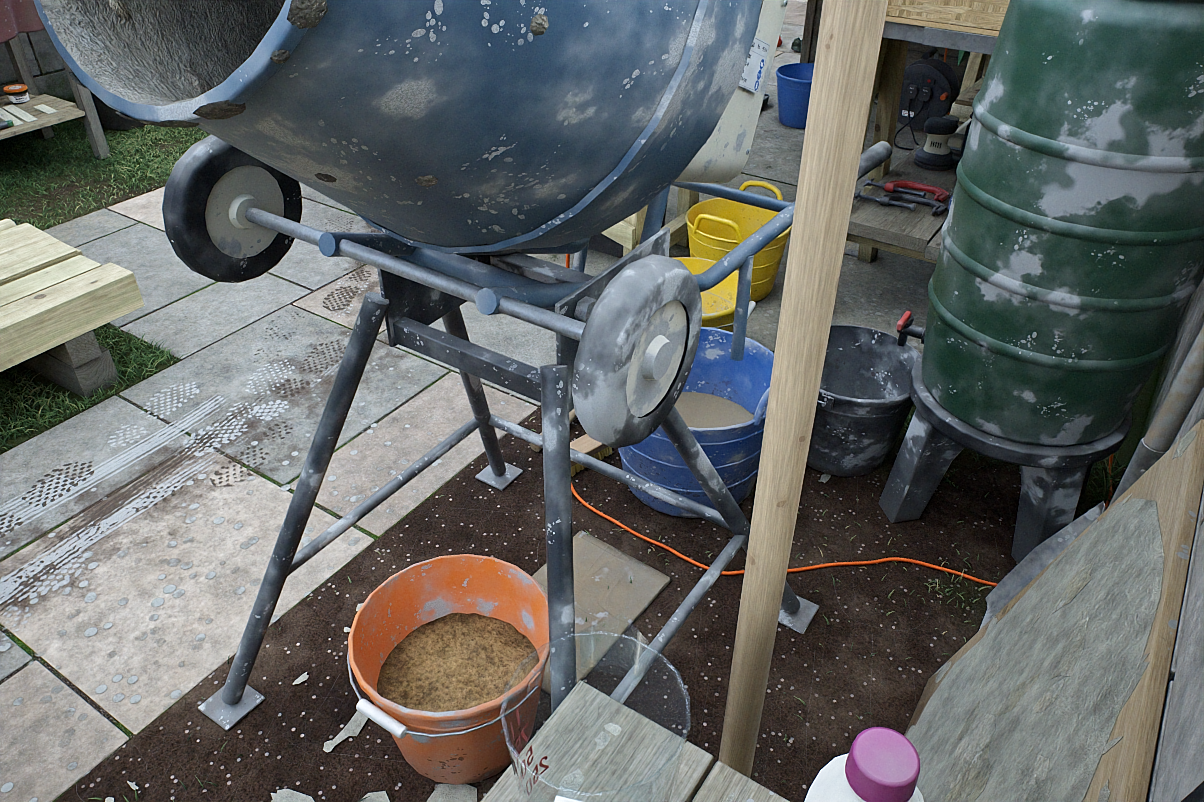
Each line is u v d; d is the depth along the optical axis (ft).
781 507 2.274
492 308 3.184
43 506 6.470
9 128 11.085
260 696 5.151
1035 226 4.751
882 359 6.996
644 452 6.068
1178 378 4.114
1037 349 5.079
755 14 2.963
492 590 5.050
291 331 8.455
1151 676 2.655
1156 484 3.692
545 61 2.451
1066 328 4.946
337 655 5.421
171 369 7.925
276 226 3.726
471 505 6.515
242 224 3.836
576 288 3.629
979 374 5.403
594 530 6.308
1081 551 4.053
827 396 6.260
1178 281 4.811
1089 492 6.657
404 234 3.286
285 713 5.091
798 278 1.911
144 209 10.724
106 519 6.362
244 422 7.299
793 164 11.977
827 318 1.965
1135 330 4.928
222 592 5.823
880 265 9.605
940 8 6.631
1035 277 4.887
